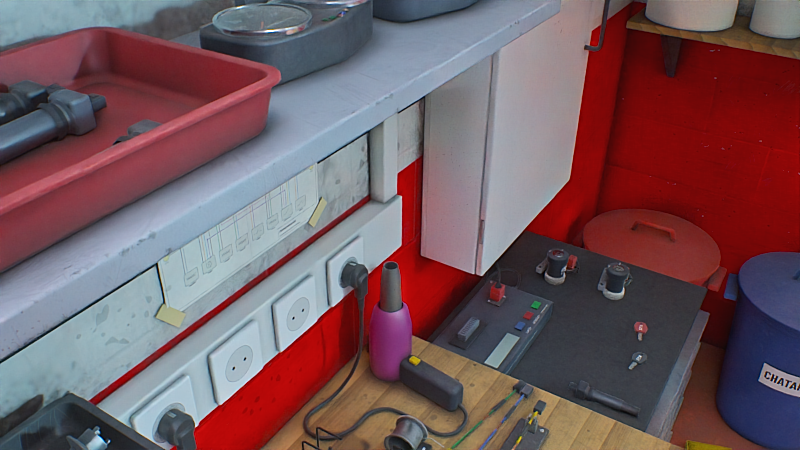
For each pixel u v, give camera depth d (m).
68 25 0.638
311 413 1.183
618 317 1.625
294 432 1.154
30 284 0.374
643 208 2.524
